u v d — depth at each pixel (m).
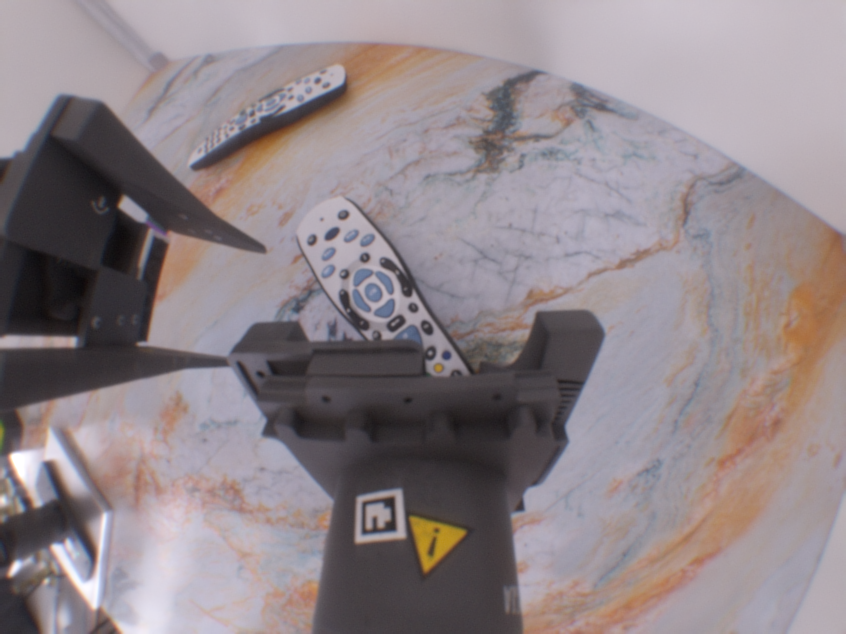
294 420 0.069
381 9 0.219
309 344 0.077
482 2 0.182
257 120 0.236
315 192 0.240
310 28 0.263
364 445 0.069
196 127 0.293
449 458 0.072
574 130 0.219
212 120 0.289
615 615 0.151
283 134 0.260
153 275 0.166
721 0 0.096
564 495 0.179
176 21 0.265
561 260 0.205
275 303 0.229
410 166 0.232
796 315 0.163
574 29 0.173
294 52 0.290
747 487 0.151
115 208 0.093
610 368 0.189
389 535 0.055
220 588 0.196
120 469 0.232
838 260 0.160
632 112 0.216
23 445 0.275
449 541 0.054
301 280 0.228
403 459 0.071
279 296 0.229
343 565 0.052
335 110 0.255
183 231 0.140
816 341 0.156
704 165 0.198
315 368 0.071
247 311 0.232
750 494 0.149
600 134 0.216
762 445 0.154
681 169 0.201
